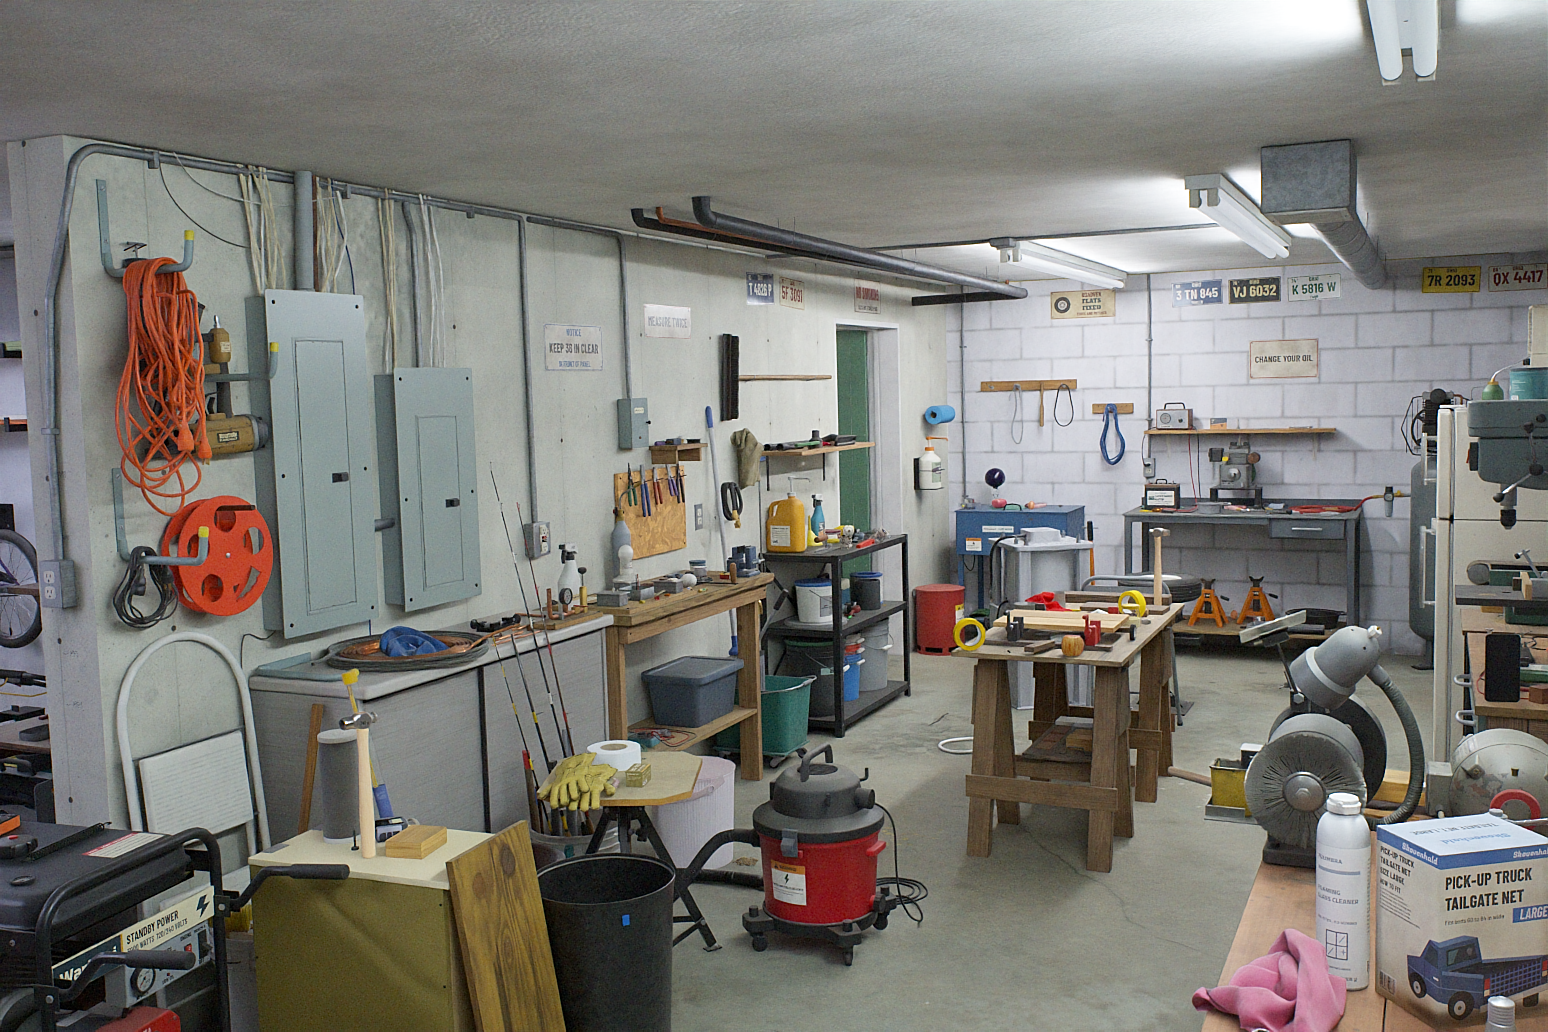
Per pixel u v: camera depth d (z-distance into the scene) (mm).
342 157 3762
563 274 5263
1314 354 8385
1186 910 4422
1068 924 4334
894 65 2850
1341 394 8343
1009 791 4954
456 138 3529
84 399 3407
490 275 4858
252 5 2295
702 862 4415
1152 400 8822
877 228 5812
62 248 3361
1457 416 5630
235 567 3714
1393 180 4765
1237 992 1692
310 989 3117
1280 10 2499
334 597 4050
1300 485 8488
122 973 2851
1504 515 4496
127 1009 2942
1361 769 2249
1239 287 8535
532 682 4434
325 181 4133
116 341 3488
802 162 4051
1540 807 2114
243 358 3859
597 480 5496
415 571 4374
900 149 3871
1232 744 6397
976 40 2659
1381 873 1756
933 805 5592
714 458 6297
